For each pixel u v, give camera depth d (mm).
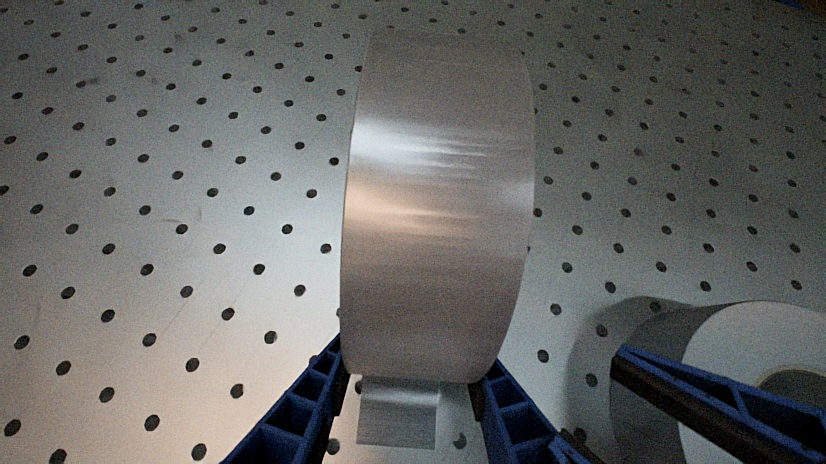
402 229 55
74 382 132
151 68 201
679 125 210
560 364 146
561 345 150
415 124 56
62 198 163
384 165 55
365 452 128
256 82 202
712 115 216
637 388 64
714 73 233
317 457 68
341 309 60
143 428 127
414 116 56
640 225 178
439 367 71
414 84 59
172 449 125
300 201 171
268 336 148
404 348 65
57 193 164
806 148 209
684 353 117
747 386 53
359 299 59
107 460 122
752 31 255
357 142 55
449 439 132
